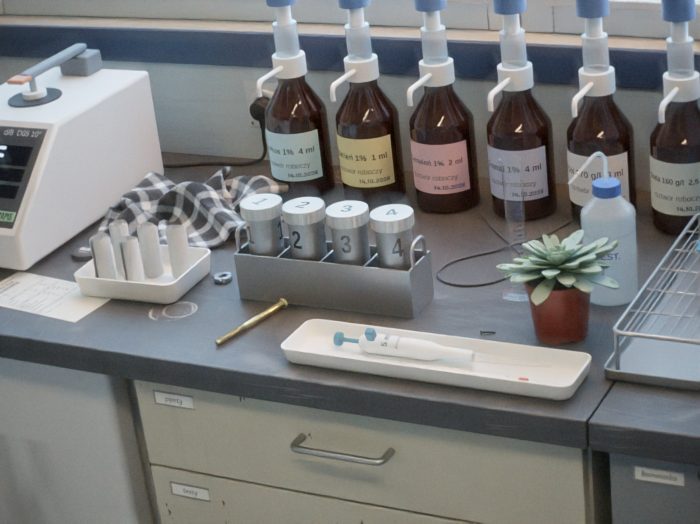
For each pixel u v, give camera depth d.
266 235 2.306
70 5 2.993
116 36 2.894
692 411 1.929
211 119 2.889
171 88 2.901
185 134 2.928
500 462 2.050
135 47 2.885
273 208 2.292
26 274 2.513
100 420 2.371
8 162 2.540
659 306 2.183
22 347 2.318
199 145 2.924
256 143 2.866
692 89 2.319
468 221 2.521
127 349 2.242
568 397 1.983
